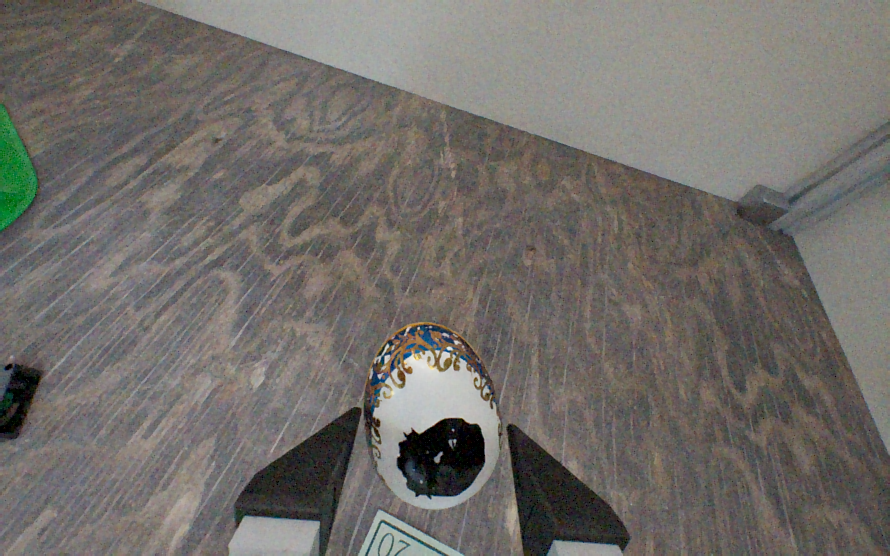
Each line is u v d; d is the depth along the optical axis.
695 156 0.437
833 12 0.300
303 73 0.463
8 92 0.350
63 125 0.338
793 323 0.362
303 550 0.088
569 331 0.308
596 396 0.277
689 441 0.270
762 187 0.438
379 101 0.457
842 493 0.268
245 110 0.399
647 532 0.230
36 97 0.353
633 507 0.237
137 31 0.450
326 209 0.337
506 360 0.281
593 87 0.406
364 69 0.474
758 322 0.354
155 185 0.318
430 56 0.433
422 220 0.351
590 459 0.249
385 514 0.209
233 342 0.251
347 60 0.471
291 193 0.341
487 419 0.142
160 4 0.485
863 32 0.304
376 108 0.447
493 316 0.302
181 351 0.242
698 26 0.334
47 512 0.185
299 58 0.482
